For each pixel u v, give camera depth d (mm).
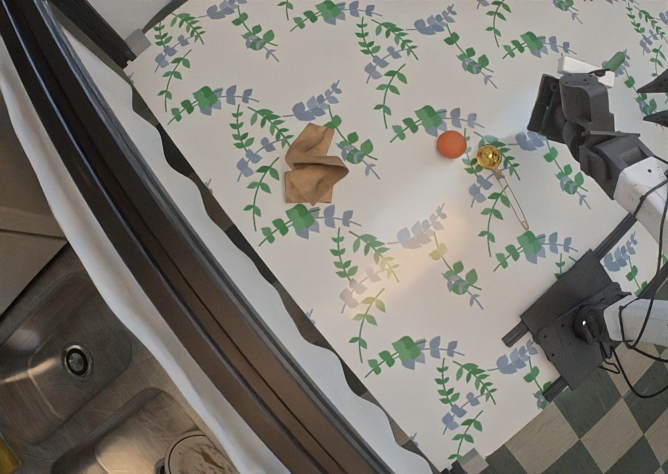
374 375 833
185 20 870
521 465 1617
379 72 862
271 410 263
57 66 266
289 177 829
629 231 847
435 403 831
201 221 720
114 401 746
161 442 921
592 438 1620
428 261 844
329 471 262
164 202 272
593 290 815
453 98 860
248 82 861
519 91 861
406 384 833
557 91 641
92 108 264
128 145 288
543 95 667
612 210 849
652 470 1608
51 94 271
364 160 853
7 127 652
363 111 858
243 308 270
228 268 637
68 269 758
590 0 875
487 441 826
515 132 857
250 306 290
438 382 833
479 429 827
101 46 749
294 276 843
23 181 613
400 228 847
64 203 283
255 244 845
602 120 539
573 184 852
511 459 1618
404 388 832
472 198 850
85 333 903
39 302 756
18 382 846
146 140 762
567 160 854
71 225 276
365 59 864
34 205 607
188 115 858
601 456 1615
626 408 1626
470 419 829
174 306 258
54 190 277
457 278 842
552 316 812
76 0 598
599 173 536
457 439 827
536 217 848
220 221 1665
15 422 759
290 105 859
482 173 852
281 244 845
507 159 854
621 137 527
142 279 259
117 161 263
